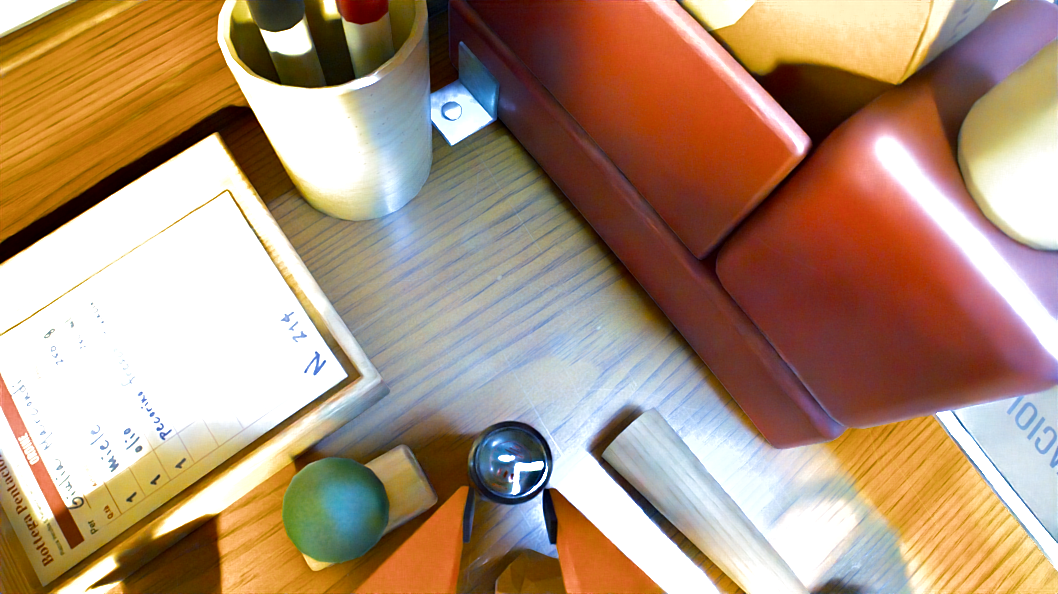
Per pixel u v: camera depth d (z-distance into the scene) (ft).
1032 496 0.616
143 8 0.659
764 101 0.518
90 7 0.635
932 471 0.871
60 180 0.774
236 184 0.799
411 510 0.721
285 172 0.914
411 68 0.657
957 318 0.447
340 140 0.689
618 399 0.859
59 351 0.775
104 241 0.813
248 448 0.770
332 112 0.634
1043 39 0.501
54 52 0.627
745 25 0.578
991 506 0.863
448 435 0.820
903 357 0.524
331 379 0.806
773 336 0.686
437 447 0.813
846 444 0.871
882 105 0.466
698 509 0.727
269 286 0.836
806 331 0.628
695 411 0.864
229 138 0.923
